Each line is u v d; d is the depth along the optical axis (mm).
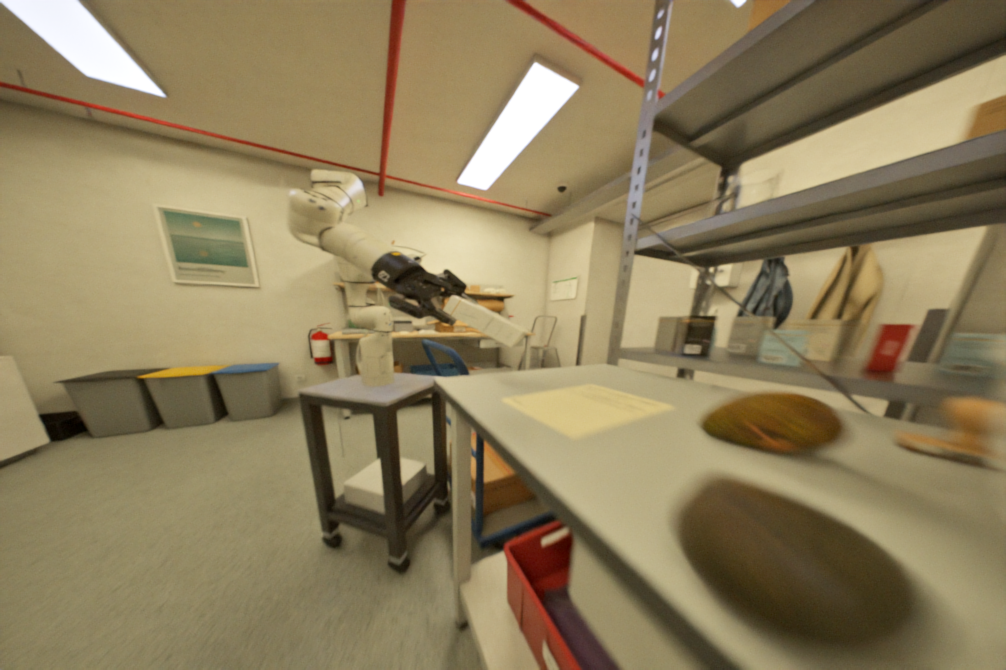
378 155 1916
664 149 1807
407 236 2518
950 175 350
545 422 302
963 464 223
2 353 1656
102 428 1655
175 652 603
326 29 1085
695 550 103
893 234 539
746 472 207
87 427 1628
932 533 148
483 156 1873
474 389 444
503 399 389
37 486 1180
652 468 210
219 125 1637
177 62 1235
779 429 215
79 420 1793
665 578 120
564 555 648
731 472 206
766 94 546
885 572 77
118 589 741
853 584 75
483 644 502
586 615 207
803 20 413
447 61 1213
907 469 214
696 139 663
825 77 492
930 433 287
